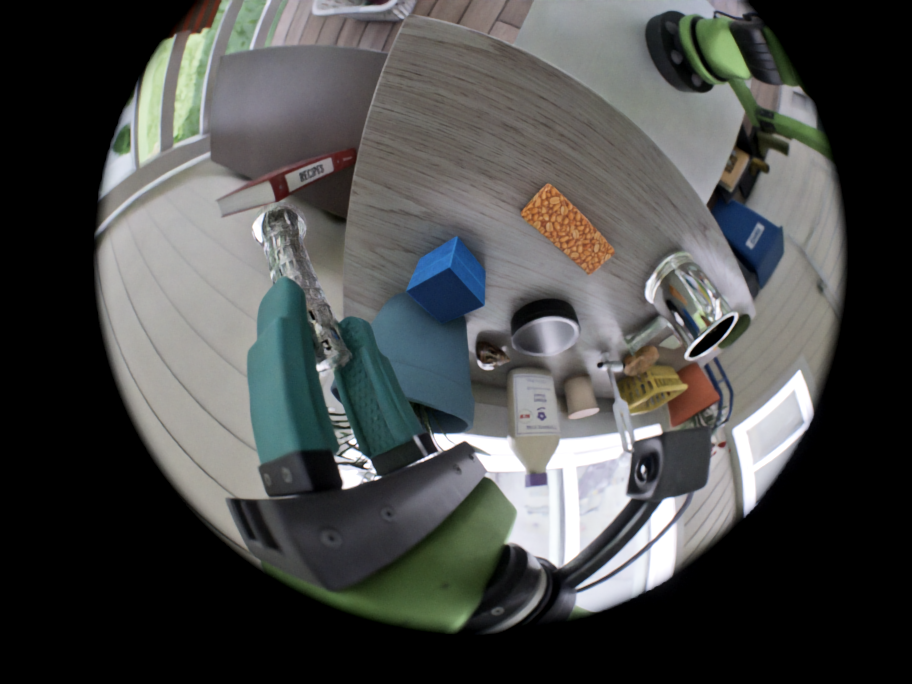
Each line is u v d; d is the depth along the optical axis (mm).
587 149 178
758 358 471
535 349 303
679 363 420
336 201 586
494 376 421
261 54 283
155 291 143
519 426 292
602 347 351
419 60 143
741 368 580
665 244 224
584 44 219
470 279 217
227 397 176
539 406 321
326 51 333
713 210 912
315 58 339
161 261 188
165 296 166
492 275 269
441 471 52
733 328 315
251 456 133
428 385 175
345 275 289
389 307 267
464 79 153
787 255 393
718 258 223
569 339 287
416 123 177
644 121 274
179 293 206
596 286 269
